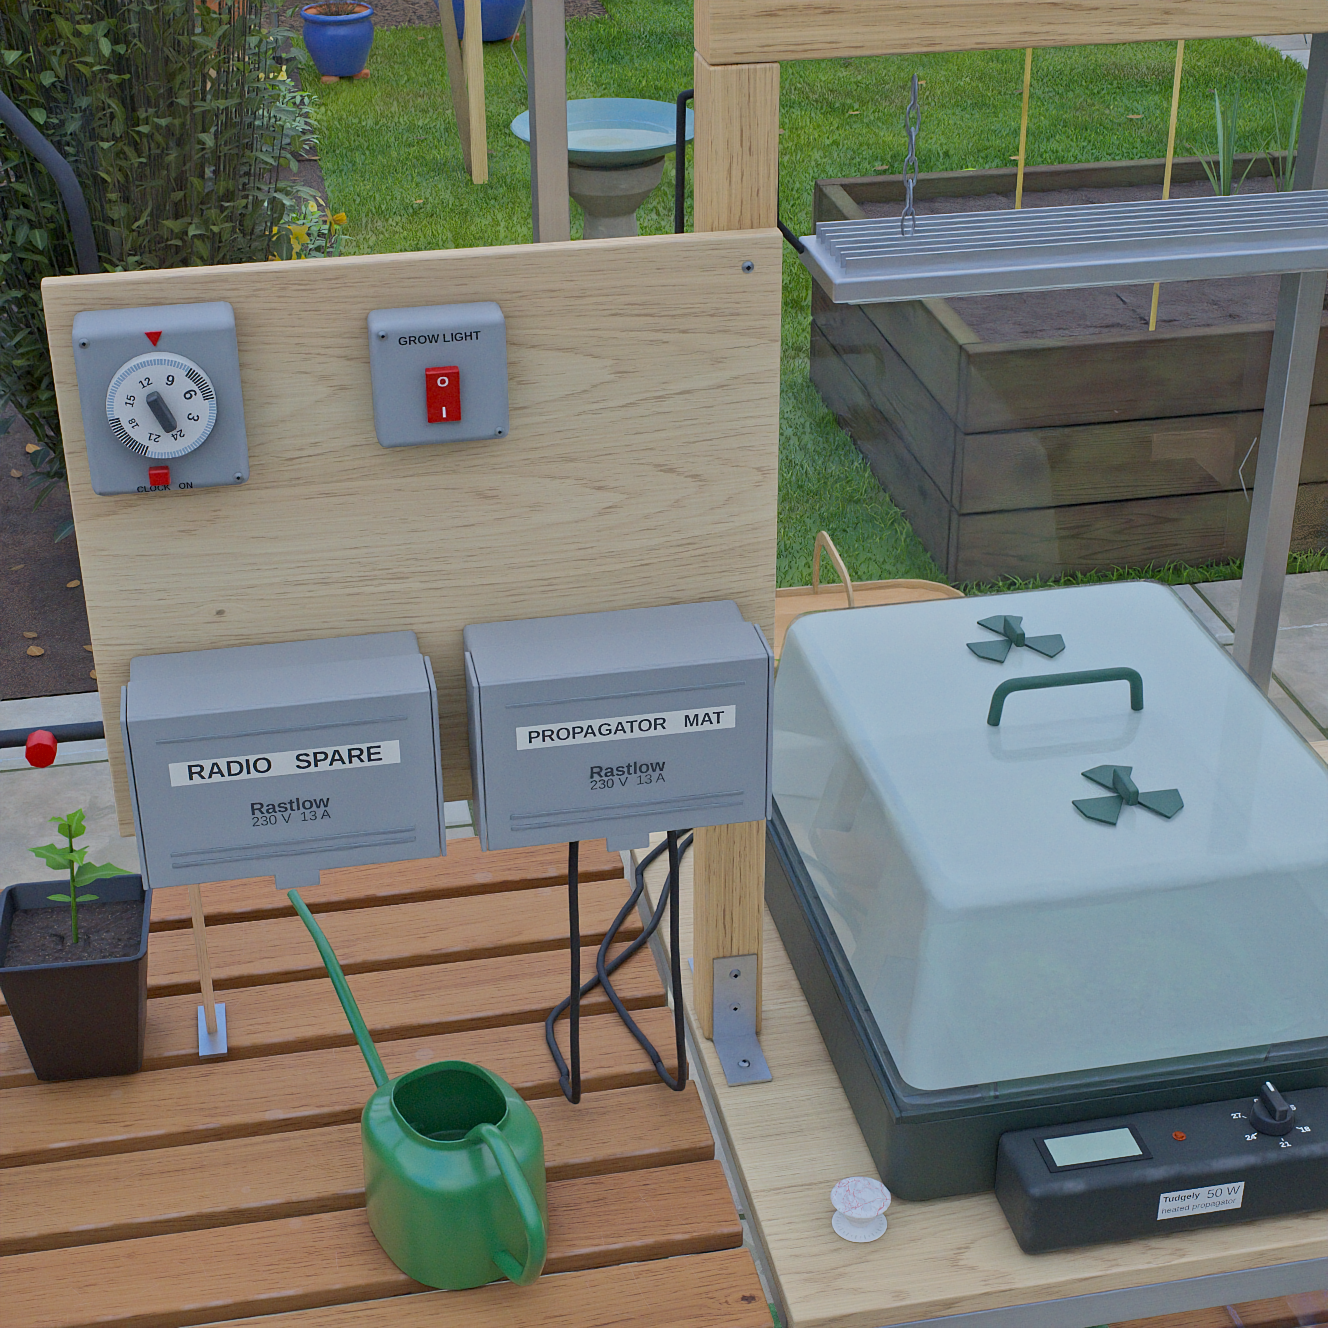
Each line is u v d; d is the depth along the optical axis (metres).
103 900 1.661
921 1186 1.499
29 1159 1.570
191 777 1.354
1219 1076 1.505
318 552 1.405
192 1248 1.479
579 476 1.416
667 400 1.403
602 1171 1.562
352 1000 1.582
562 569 1.444
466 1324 1.418
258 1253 1.475
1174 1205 1.461
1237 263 1.425
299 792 1.375
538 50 1.623
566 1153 1.559
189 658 1.408
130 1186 1.532
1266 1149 1.466
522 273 1.345
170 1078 1.633
